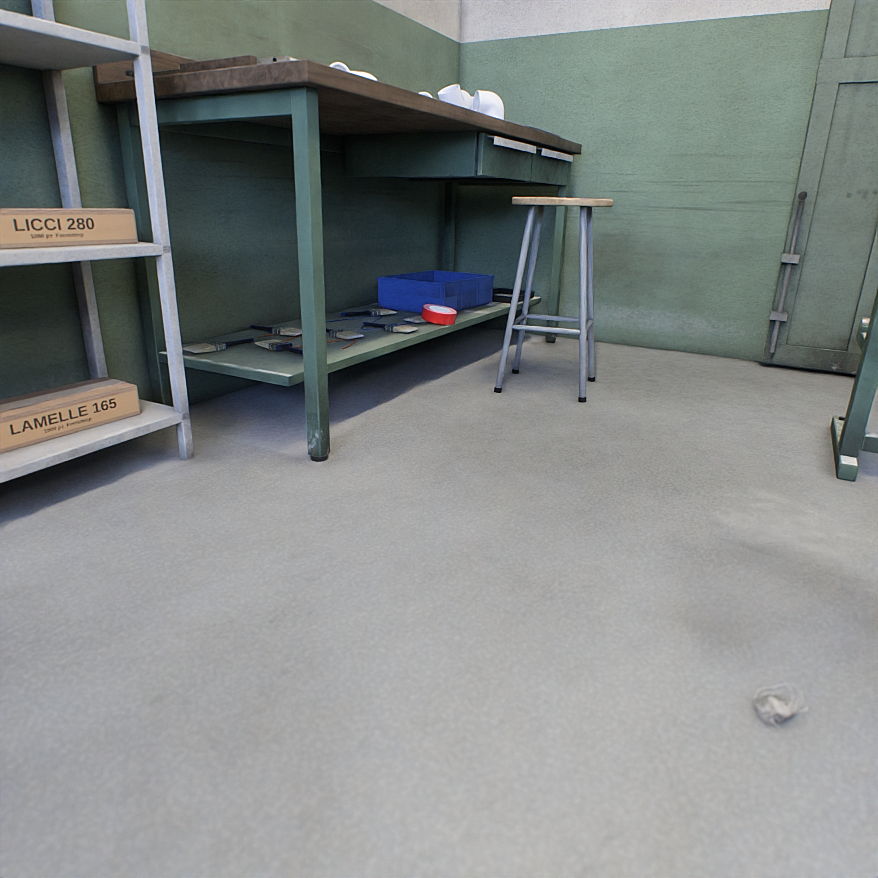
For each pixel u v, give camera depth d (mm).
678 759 723
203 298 1895
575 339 3033
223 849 609
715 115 2499
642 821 648
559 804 665
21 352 1461
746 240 2576
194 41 1700
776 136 2421
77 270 1515
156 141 1292
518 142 2118
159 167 1310
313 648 892
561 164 2588
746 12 2350
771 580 1082
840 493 1427
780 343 2534
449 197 2965
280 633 922
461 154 1982
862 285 2351
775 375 2459
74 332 1564
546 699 809
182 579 1046
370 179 2501
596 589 1047
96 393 1375
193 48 1701
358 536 1196
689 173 2604
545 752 730
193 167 1776
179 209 1763
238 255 1983
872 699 817
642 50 2553
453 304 2423
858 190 2272
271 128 1923
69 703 781
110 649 878
